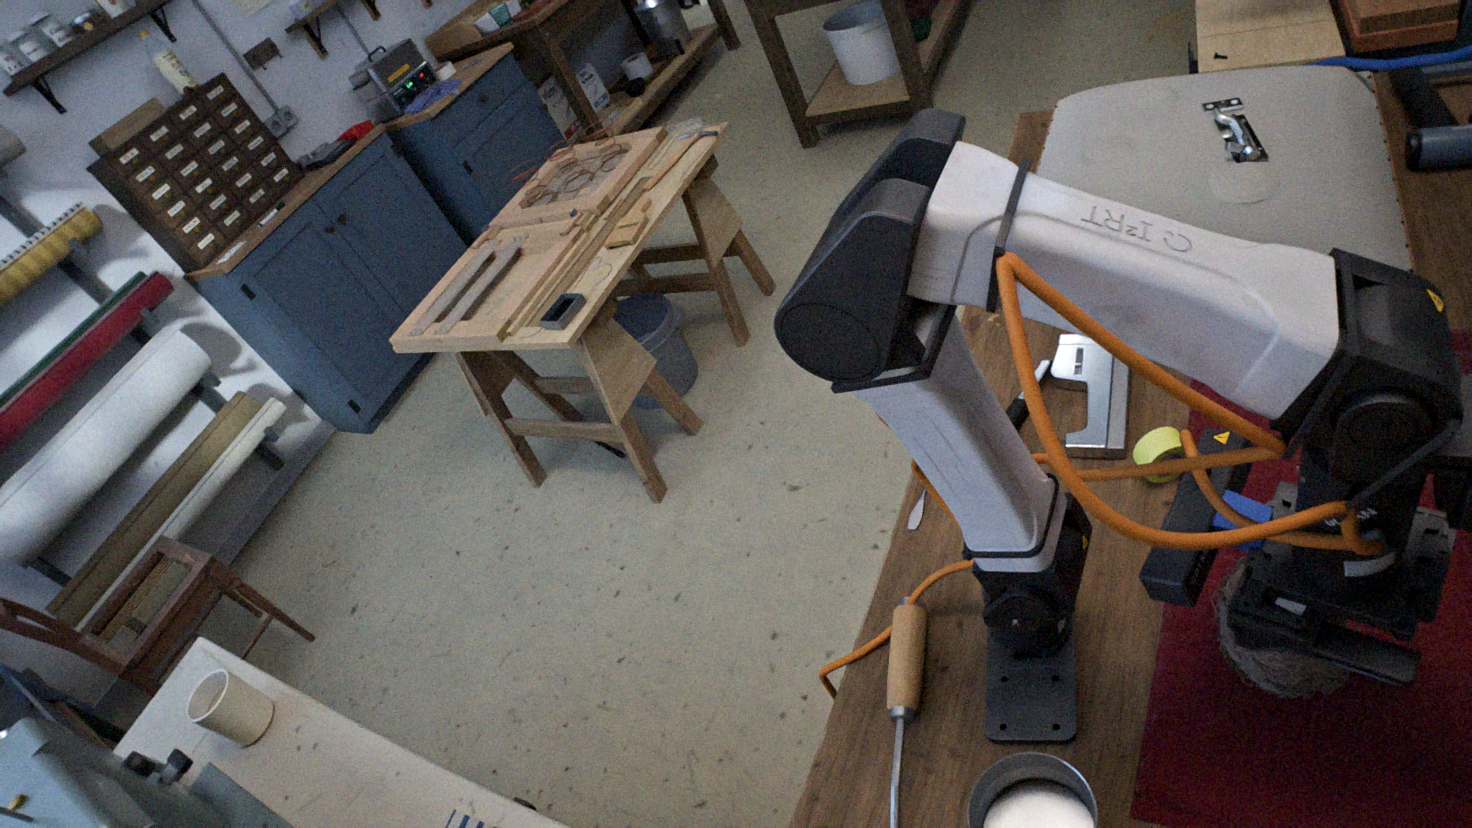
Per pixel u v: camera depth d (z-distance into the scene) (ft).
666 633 6.048
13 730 2.608
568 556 7.069
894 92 9.852
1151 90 3.096
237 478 9.518
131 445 7.738
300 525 9.322
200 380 8.575
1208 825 1.568
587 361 6.257
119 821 2.155
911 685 2.014
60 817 2.182
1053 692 1.894
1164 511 2.139
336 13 10.312
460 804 2.721
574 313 5.815
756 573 6.117
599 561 6.873
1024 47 10.557
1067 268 1.070
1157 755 1.709
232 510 9.464
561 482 7.843
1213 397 2.312
